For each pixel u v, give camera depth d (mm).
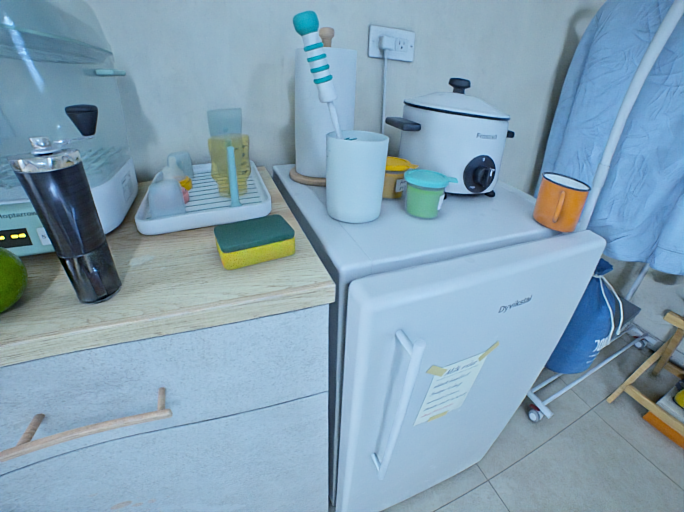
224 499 493
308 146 560
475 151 509
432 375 430
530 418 1047
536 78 856
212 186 541
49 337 233
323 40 499
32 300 271
